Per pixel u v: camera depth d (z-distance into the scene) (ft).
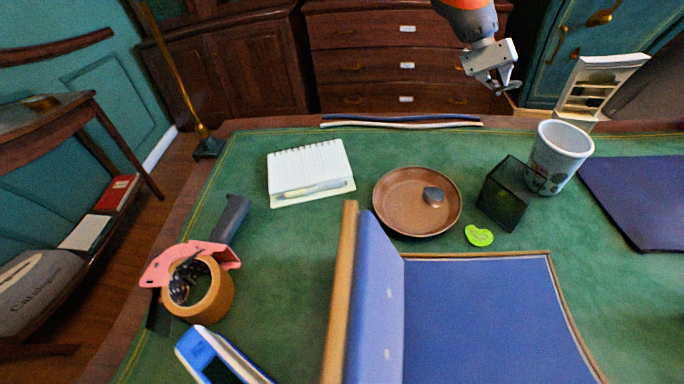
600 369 0.889
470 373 0.921
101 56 4.566
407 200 1.565
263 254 1.448
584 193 1.434
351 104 5.795
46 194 3.803
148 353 1.106
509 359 0.927
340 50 4.919
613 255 1.161
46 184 3.802
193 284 1.324
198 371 0.834
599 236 1.237
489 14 1.546
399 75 5.159
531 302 1.062
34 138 2.965
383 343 0.854
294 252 1.438
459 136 1.903
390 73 5.154
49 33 3.874
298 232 1.520
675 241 1.148
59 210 3.949
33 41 3.724
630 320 0.981
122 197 4.396
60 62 3.966
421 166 1.633
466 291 1.159
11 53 3.516
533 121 1.954
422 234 1.384
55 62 3.911
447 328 1.063
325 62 5.136
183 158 6.258
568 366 0.882
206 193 1.803
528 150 1.739
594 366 0.877
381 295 0.932
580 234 1.262
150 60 5.259
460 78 4.993
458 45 4.506
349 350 0.703
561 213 1.369
